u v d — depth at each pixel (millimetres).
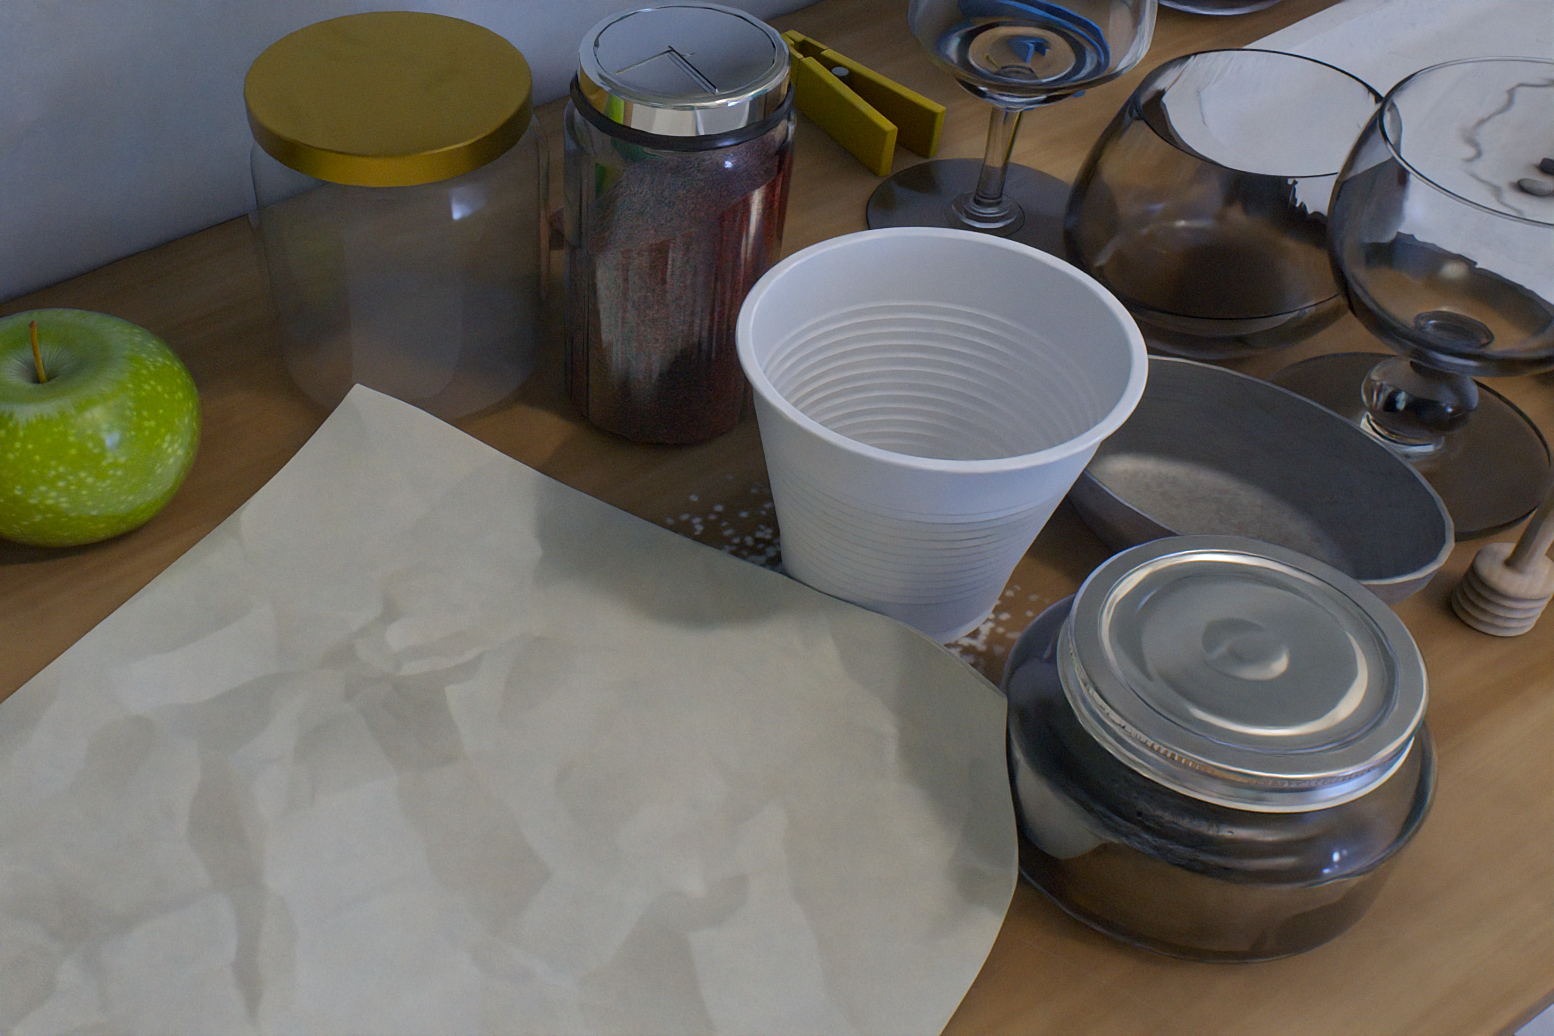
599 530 616
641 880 529
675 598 596
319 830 539
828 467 512
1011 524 527
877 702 556
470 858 534
